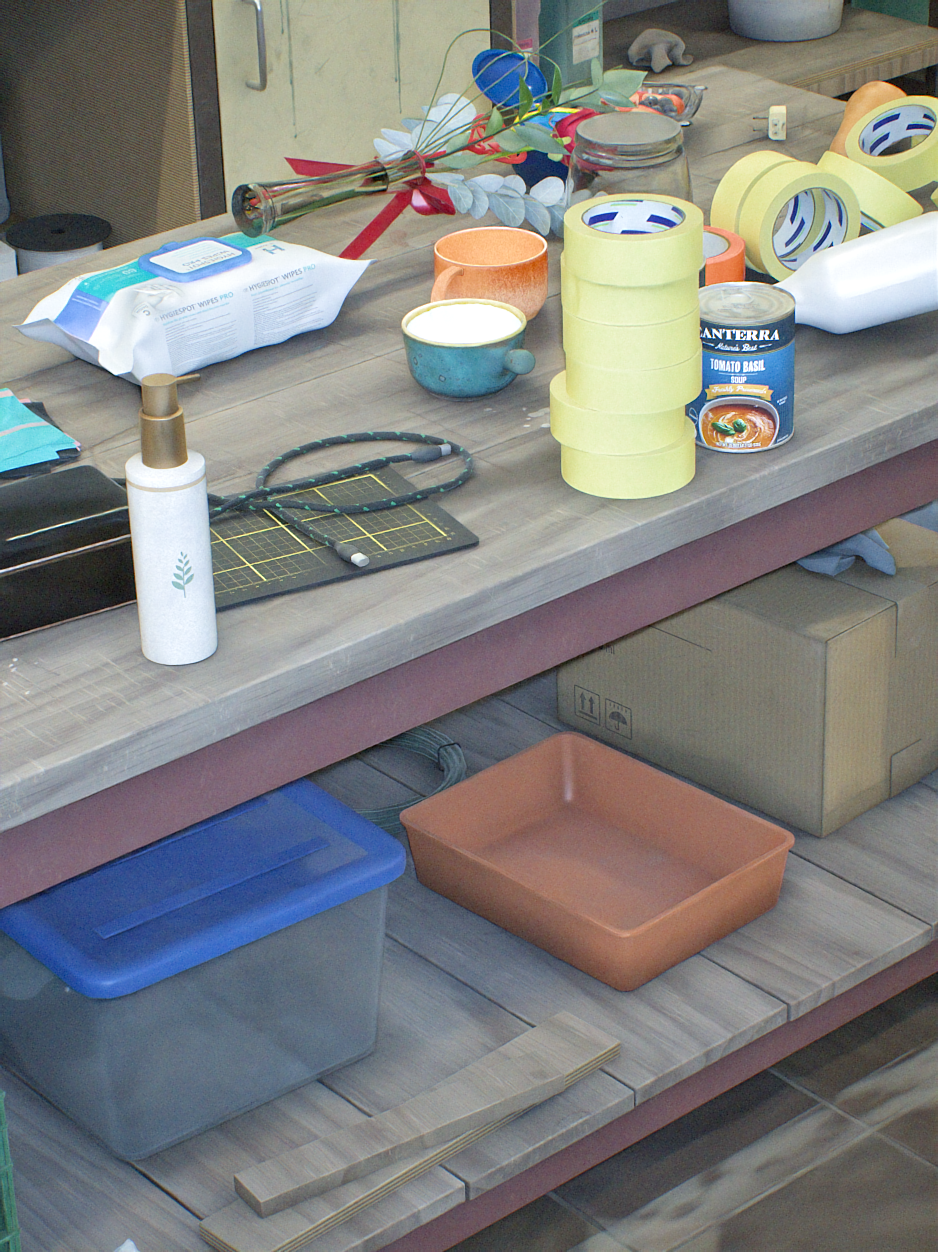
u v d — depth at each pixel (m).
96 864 2.194
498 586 2.301
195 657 2.195
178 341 2.635
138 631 2.245
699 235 2.349
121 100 4.355
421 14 4.449
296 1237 2.489
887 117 3.066
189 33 4.191
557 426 2.432
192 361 2.652
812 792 3.020
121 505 2.258
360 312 2.794
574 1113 2.648
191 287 2.654
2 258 4.257
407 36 4.445
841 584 3.038
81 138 4.468
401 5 4.419
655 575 2.488
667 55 5.289
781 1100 2.992
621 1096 2.667
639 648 3.130
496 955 2.869
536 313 2.739
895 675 3.036
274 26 4.282
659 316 2.360
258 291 2.680
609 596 2.460
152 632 2.188
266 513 2.408
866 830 3.048
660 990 2.810
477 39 4.535
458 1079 2.671
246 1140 2.627
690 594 2.524
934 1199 2.849
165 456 2.133
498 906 2.890
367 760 3.200
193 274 2.660
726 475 2.457
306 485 2.441
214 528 2.386
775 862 2.887
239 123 4.298
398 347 2.717
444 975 2.842
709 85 3.362
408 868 3.010
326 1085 2.699
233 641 2.227
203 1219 2.536
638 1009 2.784
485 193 2.895
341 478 2.462
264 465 2.500
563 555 2.338
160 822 2.222
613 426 2.399
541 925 2.850
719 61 5.290
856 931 2.887
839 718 2.990
